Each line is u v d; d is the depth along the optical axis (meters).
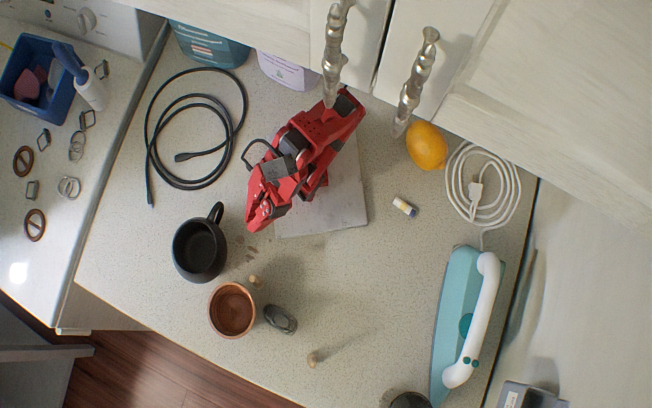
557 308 0.693
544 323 0.724
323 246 0.901
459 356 0.790
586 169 0.343
